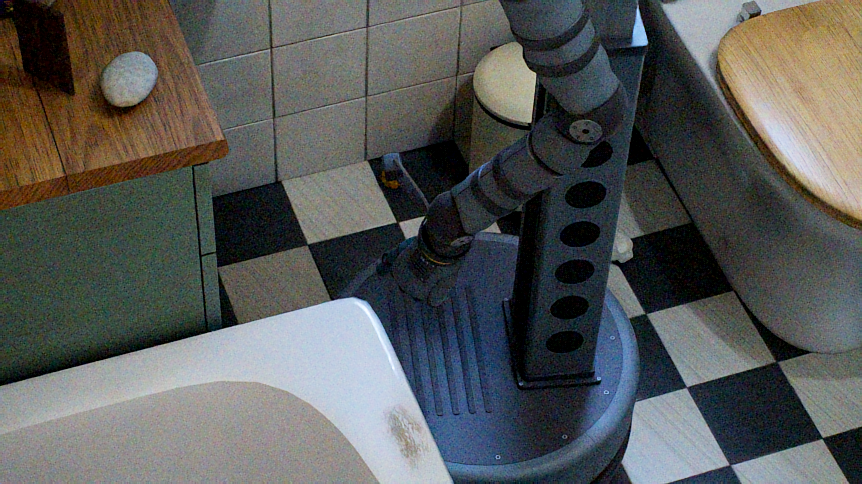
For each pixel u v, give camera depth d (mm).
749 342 3038
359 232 3161
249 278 3092
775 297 3011
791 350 3030
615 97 2057
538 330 2613
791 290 2975
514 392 2692
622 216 3200
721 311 3077
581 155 2112
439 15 3064
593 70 2013
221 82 3009
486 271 2831
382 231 3164
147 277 2235
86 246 2160
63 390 2261
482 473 2606
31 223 2103
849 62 2795
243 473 2398
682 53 2912
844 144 2690
